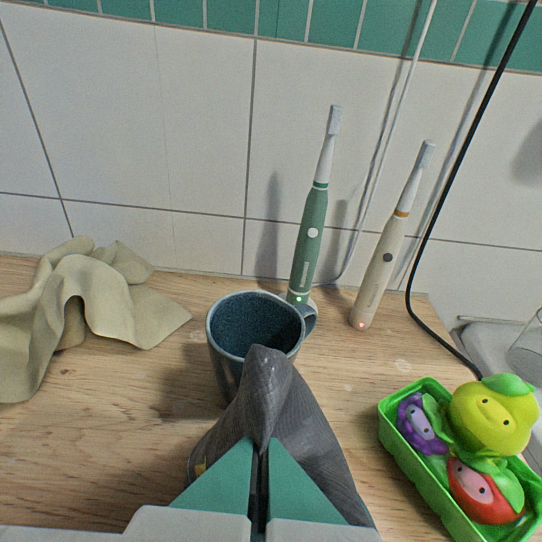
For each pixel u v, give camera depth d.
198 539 0.059
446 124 0.336
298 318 0.275
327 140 0.276
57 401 0.281
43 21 0.292
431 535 0.231
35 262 0.442
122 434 0.264
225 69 0.311
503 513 0.207
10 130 0.351
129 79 0.318
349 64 0.306
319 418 0.140
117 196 0.396
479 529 0.210
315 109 0.331
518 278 0.460
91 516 0.218
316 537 0.063
